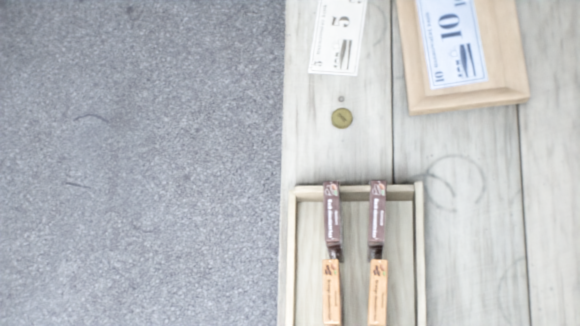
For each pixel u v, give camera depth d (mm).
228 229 1778
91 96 1960
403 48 805
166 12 1976
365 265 763
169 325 1748
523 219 749
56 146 1944
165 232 1812
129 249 1822
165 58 1940
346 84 828
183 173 1843
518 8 807
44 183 1923
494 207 757
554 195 747
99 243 1844
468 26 808
